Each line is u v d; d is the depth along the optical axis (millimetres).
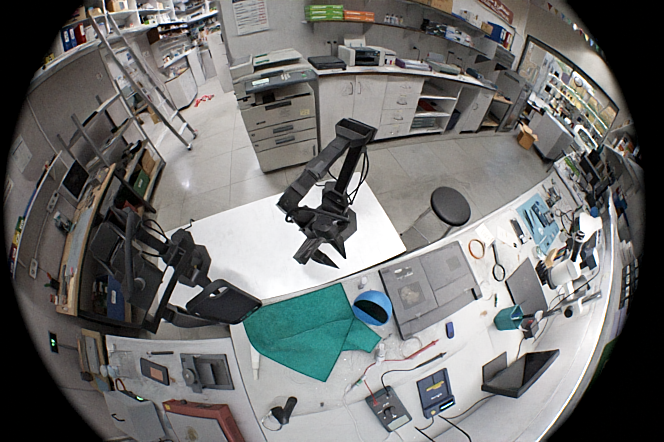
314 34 1336
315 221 383
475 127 2255
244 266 713
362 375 385
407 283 516
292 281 682
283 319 488
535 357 205
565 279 247
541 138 2060
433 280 514
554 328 281
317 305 511
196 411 244
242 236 788
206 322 217
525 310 396
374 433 271
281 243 769
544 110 2088
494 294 475
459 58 1702
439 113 1966
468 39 1326
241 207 873
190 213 1636
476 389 294
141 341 382
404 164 1920
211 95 3458
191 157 2139
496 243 584
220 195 1746
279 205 408
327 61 1316
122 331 886
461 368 357
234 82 1028
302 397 357
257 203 883
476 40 1432
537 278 452
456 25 1228
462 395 297
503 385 198
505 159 2074
